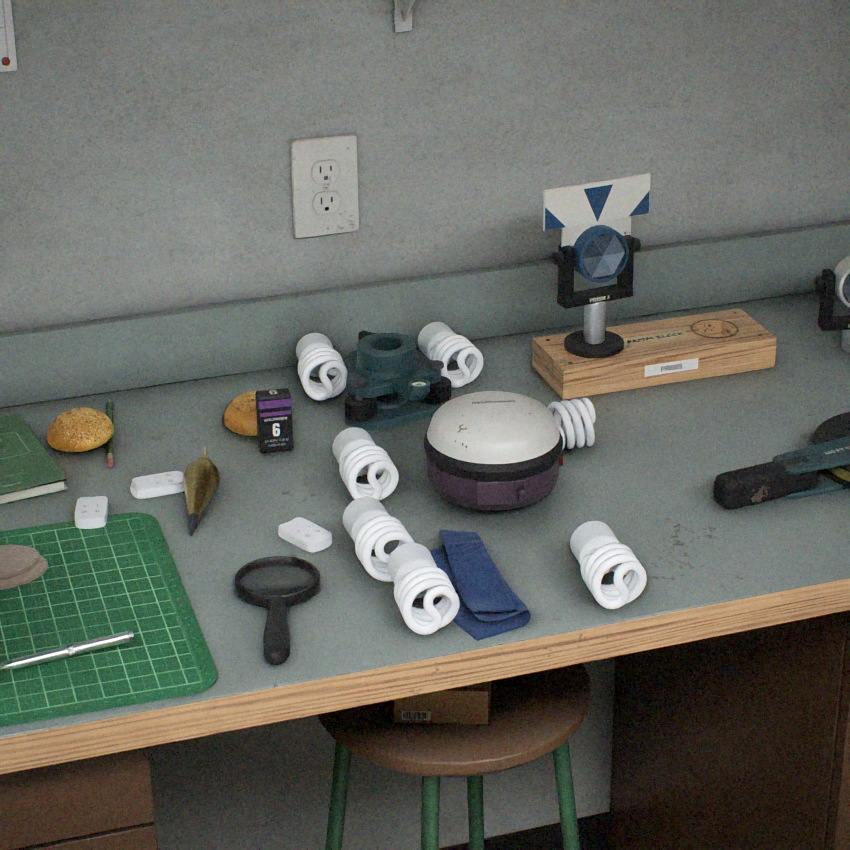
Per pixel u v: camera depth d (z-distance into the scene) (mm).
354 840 2853
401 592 1917
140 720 1814
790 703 2337
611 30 2454
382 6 2347
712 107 2544
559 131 2489
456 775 2262
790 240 2642
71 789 1919
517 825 2939
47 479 2185
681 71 2509
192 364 2439
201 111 2329
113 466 2245
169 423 2342
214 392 2418
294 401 2393
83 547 2075
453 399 2160
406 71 2390
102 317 2397
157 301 2411
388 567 1982
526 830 2946
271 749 2740
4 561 2035
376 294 2479
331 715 2336
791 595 2000
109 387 2416
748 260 2634
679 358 2419
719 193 2601
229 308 2423
